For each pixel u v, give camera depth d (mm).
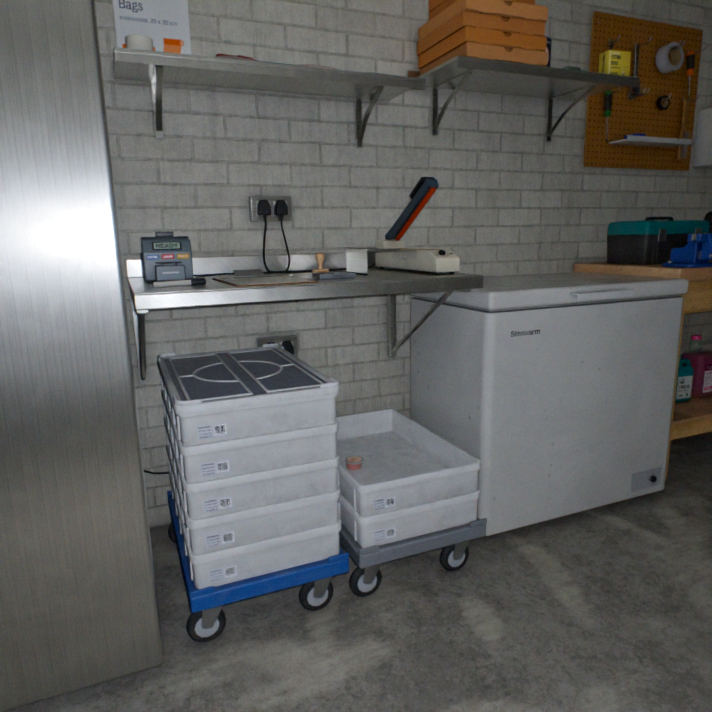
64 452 1153
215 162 1900
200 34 1811
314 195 2054
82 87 1048
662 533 1940
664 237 2346
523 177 2393
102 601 1240
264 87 1868
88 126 1063
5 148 1019
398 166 2161
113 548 1228
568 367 1864
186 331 1965
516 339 1758
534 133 2374
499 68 1870
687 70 2583
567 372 1866
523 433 1840
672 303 2000
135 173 1811
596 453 1990
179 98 1821
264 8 1871
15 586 1164
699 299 2248
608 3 2398
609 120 2484
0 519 1129
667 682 1301
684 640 1433
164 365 1701
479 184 2315
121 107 1762
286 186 2008
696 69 2627
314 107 1995
